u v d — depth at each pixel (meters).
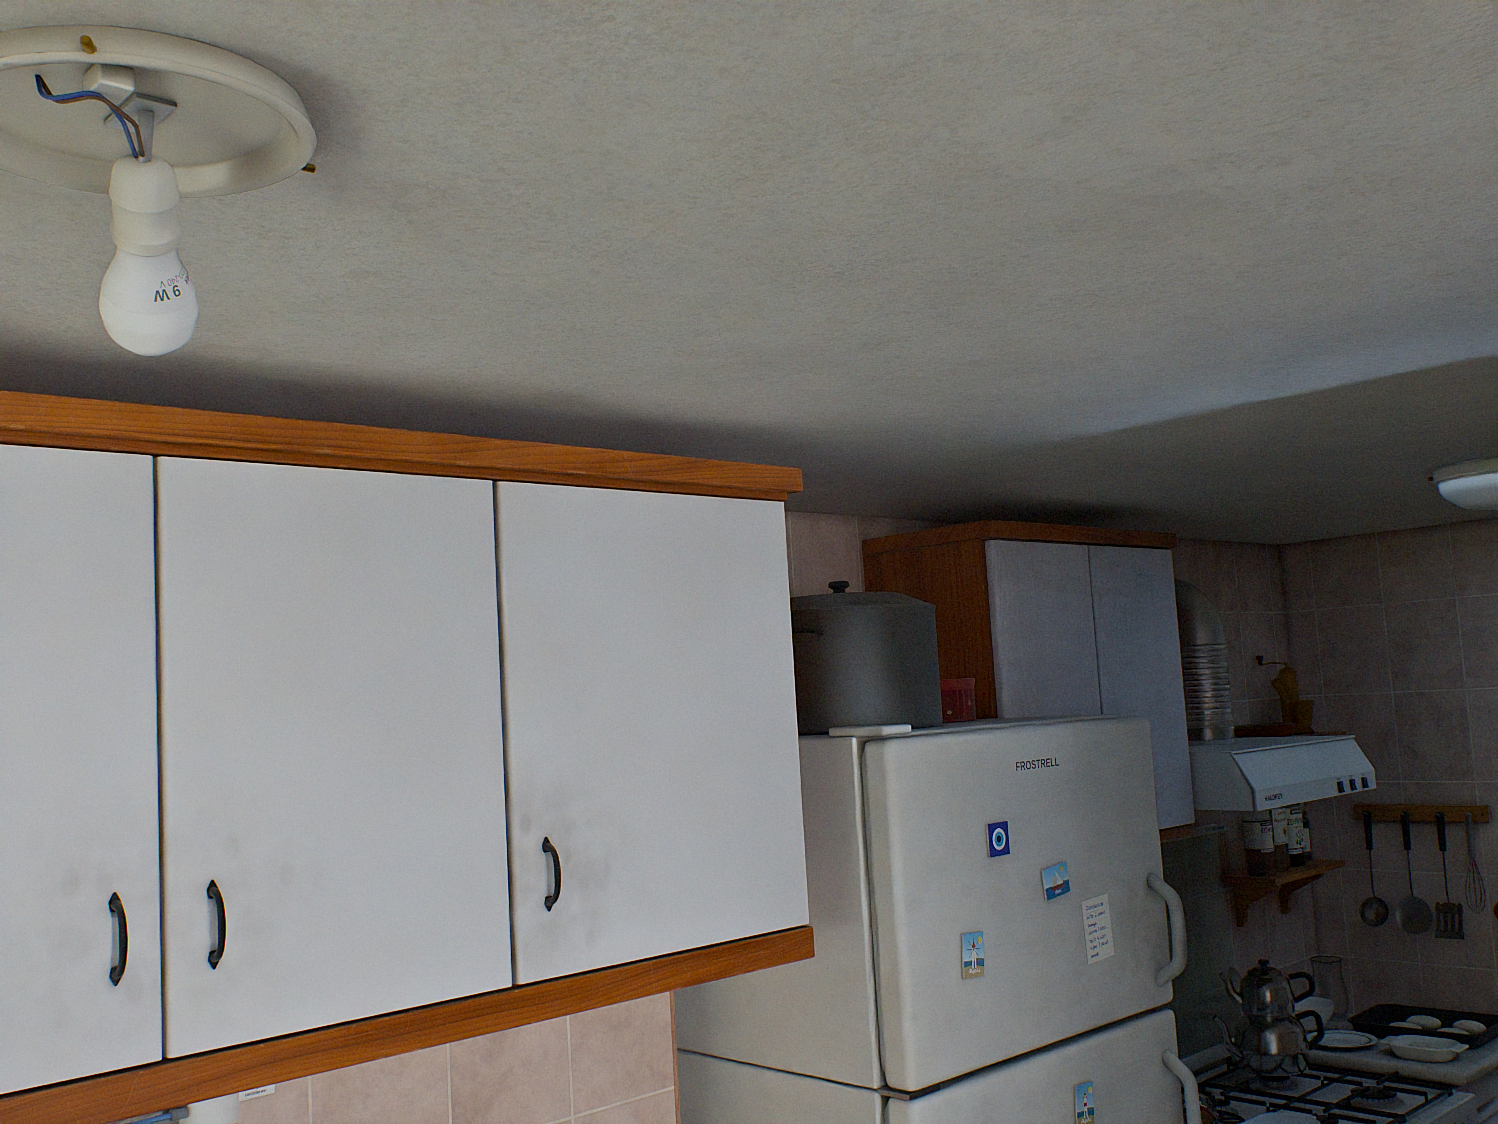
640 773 1.814
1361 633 4.160
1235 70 0.904
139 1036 1.369
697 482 1.915
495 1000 1.636
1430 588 4.023
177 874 1.410
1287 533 4.007
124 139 0.898
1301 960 4.156
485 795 1.657
